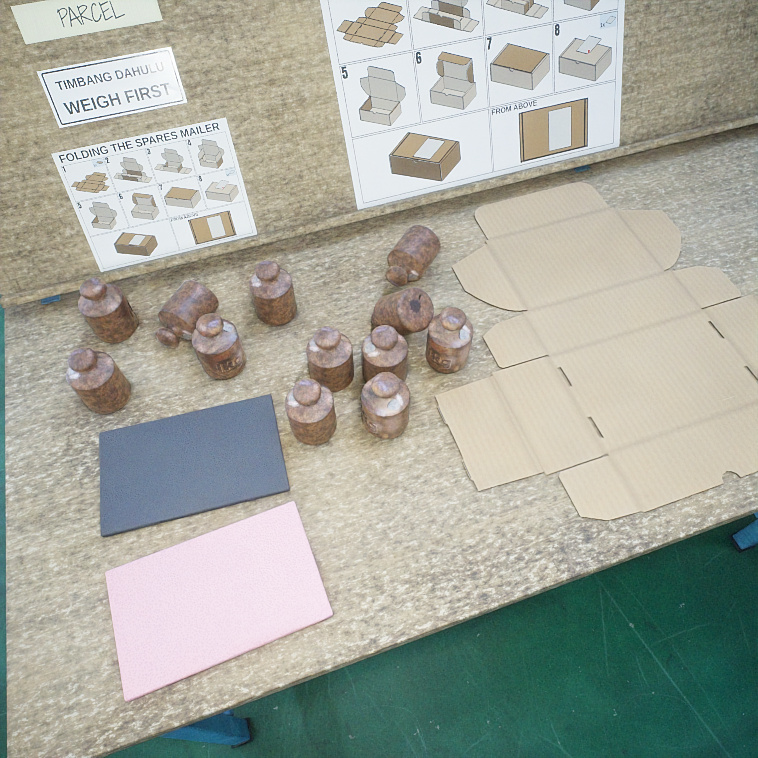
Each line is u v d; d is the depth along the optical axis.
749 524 1.354
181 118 0.737
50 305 0.795
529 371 0.728
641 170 0.929
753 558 1.400
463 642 1.308
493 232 0.856
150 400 0.715
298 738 1.214
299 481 0.657
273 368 0.737
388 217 0.879
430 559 0.610
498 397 0.709
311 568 0.598
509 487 0.651
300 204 0.824
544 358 0.738
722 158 0.943
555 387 0.715
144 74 0.705
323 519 0.634
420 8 0.756
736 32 0.891
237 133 0.762
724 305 0.780
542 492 0.648
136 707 0.541
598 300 0.787
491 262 0.825
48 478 0.662
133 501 0.638
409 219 0.876
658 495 0.641
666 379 0.720
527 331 0.760
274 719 1.233
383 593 0.592
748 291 0.796
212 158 0.766
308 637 0.571
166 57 0.704
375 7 0.742
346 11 0.735
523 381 0.720
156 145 0.742
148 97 0.717
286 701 1.250
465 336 0.687
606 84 0.869
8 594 0.595
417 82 0.795
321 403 0.639
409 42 0.770
